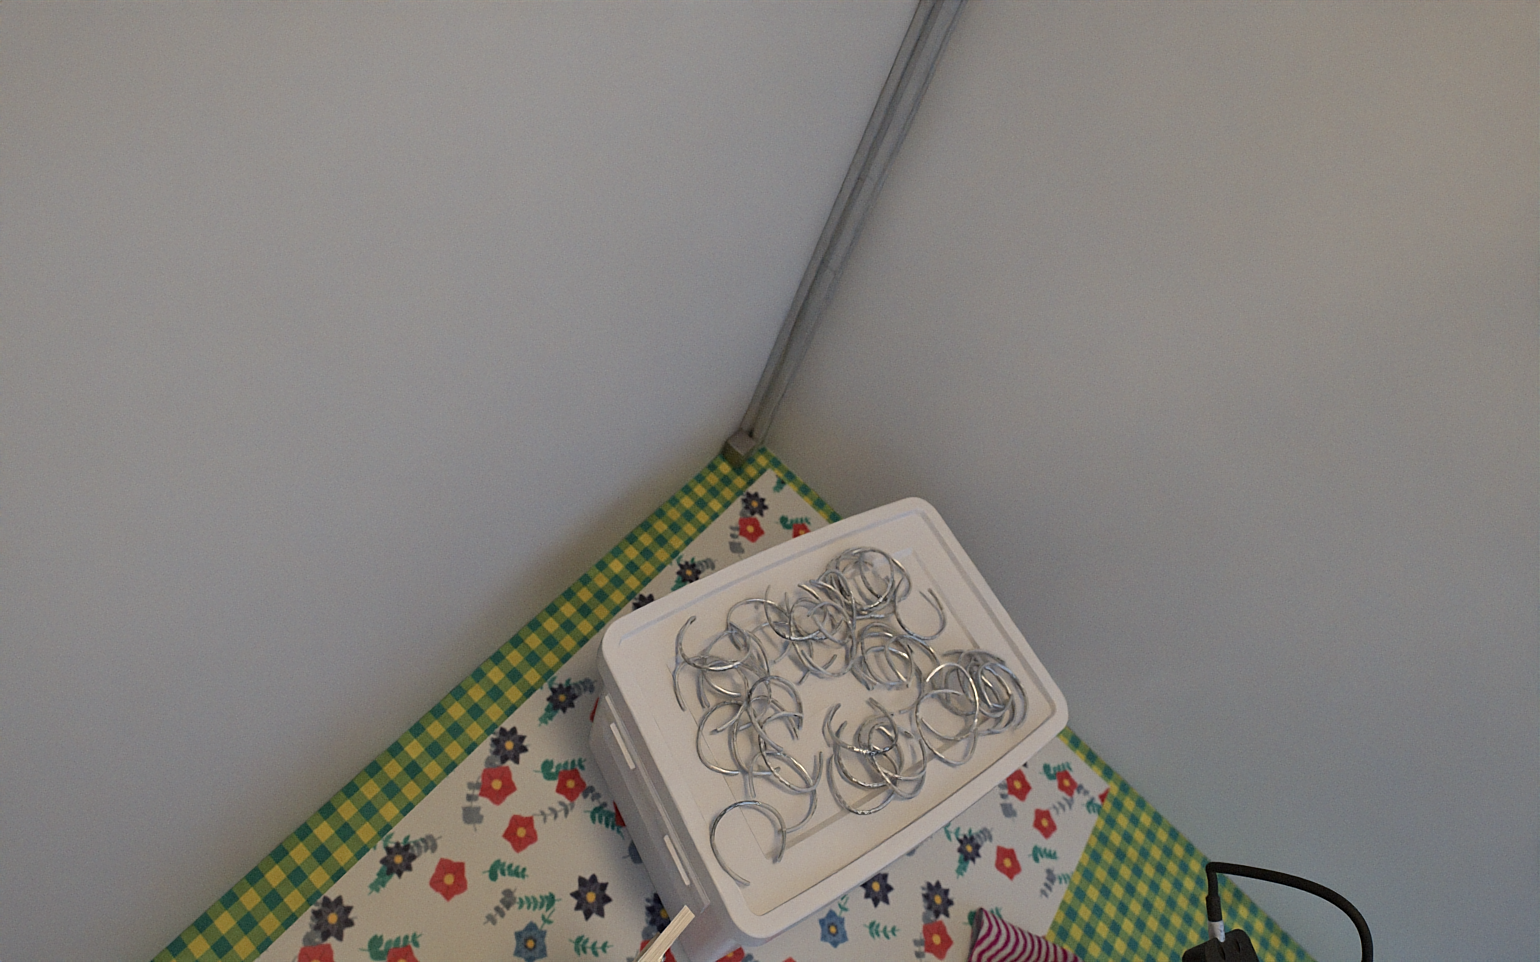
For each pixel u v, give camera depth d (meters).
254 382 0.399
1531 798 0.764
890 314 0.964
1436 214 0.625
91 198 0.279
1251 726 0.924
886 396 1.017
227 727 0.557
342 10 0.318
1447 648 0.760
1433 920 0.885
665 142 0.567
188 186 0.309
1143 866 1.007
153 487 0.383
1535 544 0.677
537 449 0.691
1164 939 0.963
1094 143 0.759
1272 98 0.660
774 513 1.115
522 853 0.803
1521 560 0.689
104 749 0.460
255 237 0.350
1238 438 0.799
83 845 0.493
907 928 0.880
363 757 0.781
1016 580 1.026
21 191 0.257
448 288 0.477
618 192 0.558
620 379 0.739
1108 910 0.962
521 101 0.433
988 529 1.017
